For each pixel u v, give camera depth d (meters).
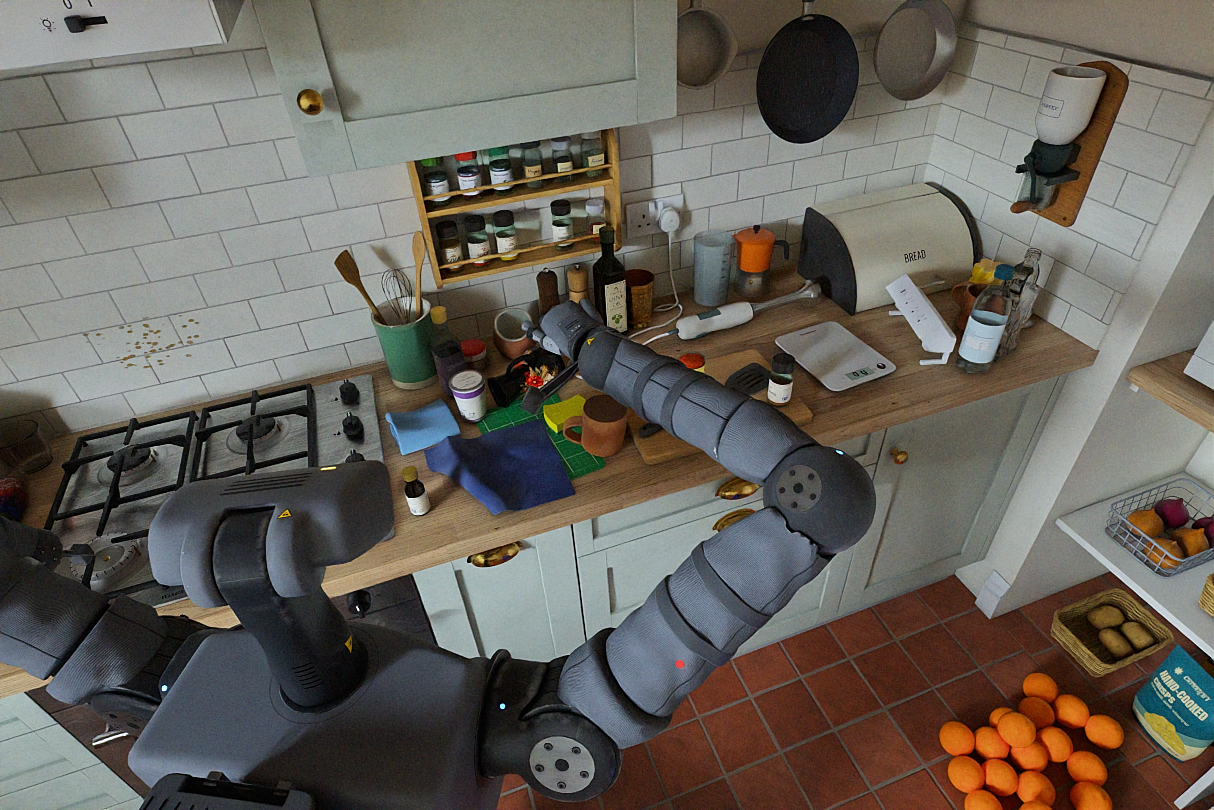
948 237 1.670
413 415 1.382
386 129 1.019
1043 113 1.350
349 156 1.023
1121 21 1.286
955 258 1.678
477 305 1.603
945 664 1.908
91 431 1.444
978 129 1.636
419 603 1.268
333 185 1.344
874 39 1.557
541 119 1.088
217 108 1.206
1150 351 1.450
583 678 0.630
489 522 1.192
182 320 1.394
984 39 1.561
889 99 1.661
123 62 1.125
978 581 2.042
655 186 1.582
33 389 1.373
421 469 1.304
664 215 1.601
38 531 0.928
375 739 0.590
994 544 1.941
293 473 0.586
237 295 1.403
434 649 0.656
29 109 1.119
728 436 0.639
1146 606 2.019
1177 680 1.632
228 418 1.446
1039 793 1.576
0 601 0.656
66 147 1.165
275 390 1.526
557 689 0.654
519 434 1.361
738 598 0.583
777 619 1.793
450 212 1.382
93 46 0.743
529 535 1.209
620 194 1.564
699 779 1.704
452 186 1.424
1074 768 1.631
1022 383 1.463
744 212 1.707
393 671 0.639
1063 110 1.318
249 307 1.425
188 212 1.285
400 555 1.145
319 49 0.933
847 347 1.516
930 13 1.491
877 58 1.462
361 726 0.599
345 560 0.534
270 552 0.504
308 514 0.525
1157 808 1.605
